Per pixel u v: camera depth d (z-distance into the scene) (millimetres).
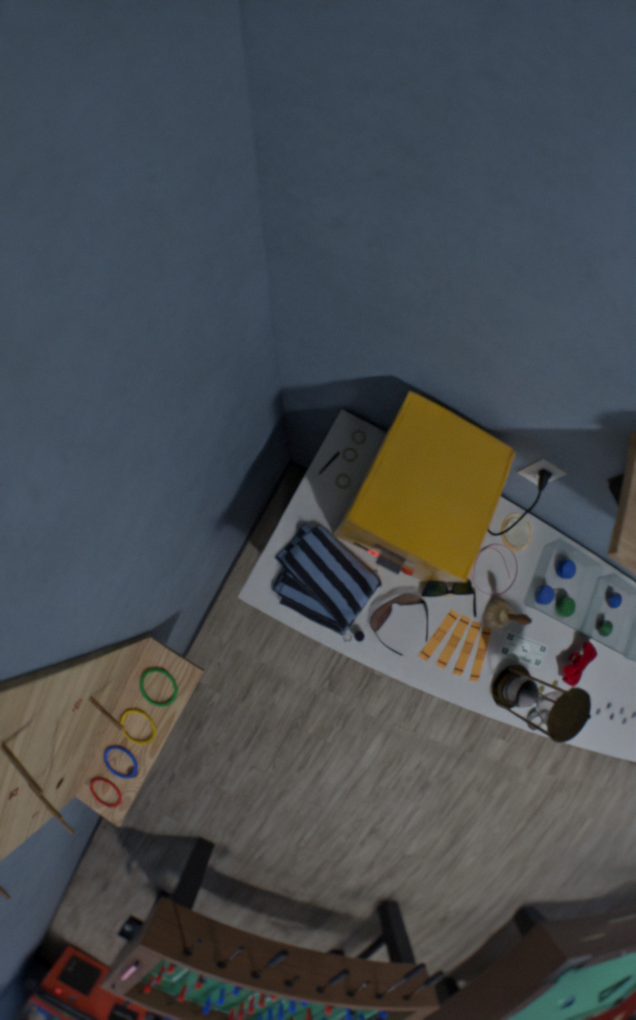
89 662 630
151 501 666
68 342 310
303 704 1642
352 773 1556
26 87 104
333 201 413
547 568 897
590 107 147
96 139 190
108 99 167
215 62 213
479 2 104
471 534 616
